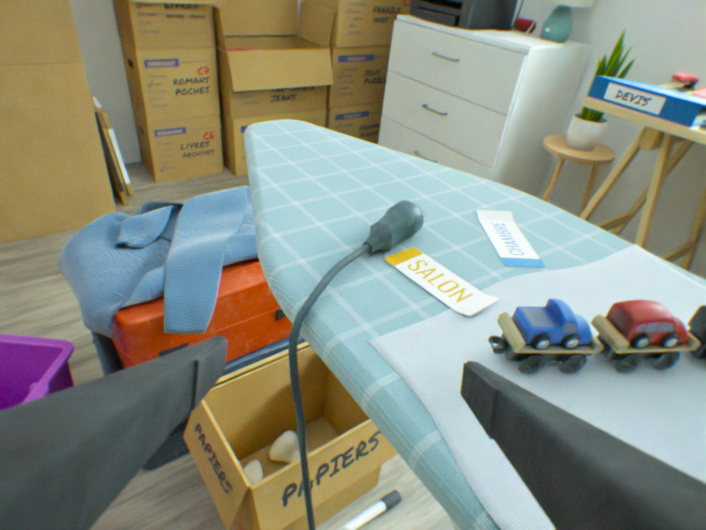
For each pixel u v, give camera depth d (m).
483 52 1.962
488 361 0.344
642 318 0.325
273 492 0.834
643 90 1.381
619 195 2.106
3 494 0.053
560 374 0.340
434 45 2.166
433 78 2.222
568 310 0.319
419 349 0.347
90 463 0.071
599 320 0.348
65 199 1.879
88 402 0.080
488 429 0.121
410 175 0.610
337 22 2.387
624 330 0.332
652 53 1.866
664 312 0.330
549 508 0.088
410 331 0.363
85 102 1.746
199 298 0.948
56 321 1.517
